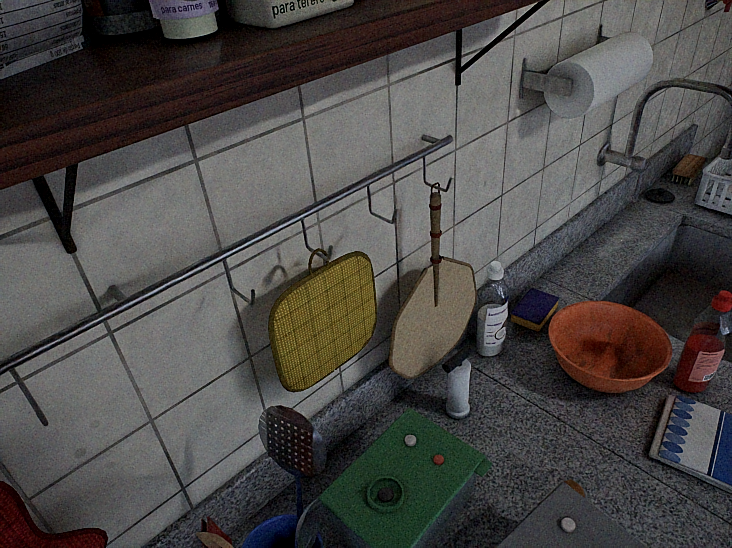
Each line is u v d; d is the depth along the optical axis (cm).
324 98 69.5
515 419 103.0
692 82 115.0
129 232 58.3
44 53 38.9
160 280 59.1
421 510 78.8
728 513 86.0
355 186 73.7
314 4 43.8
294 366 75.7
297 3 42.6
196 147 59.9
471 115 92.7
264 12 41.6
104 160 53.7
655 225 151.4
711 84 112.8
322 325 76.6
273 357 72.9
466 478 82.5
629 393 106.0
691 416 98.4
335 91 70.3
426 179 90.8
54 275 54.6
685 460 91.7
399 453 86.6
